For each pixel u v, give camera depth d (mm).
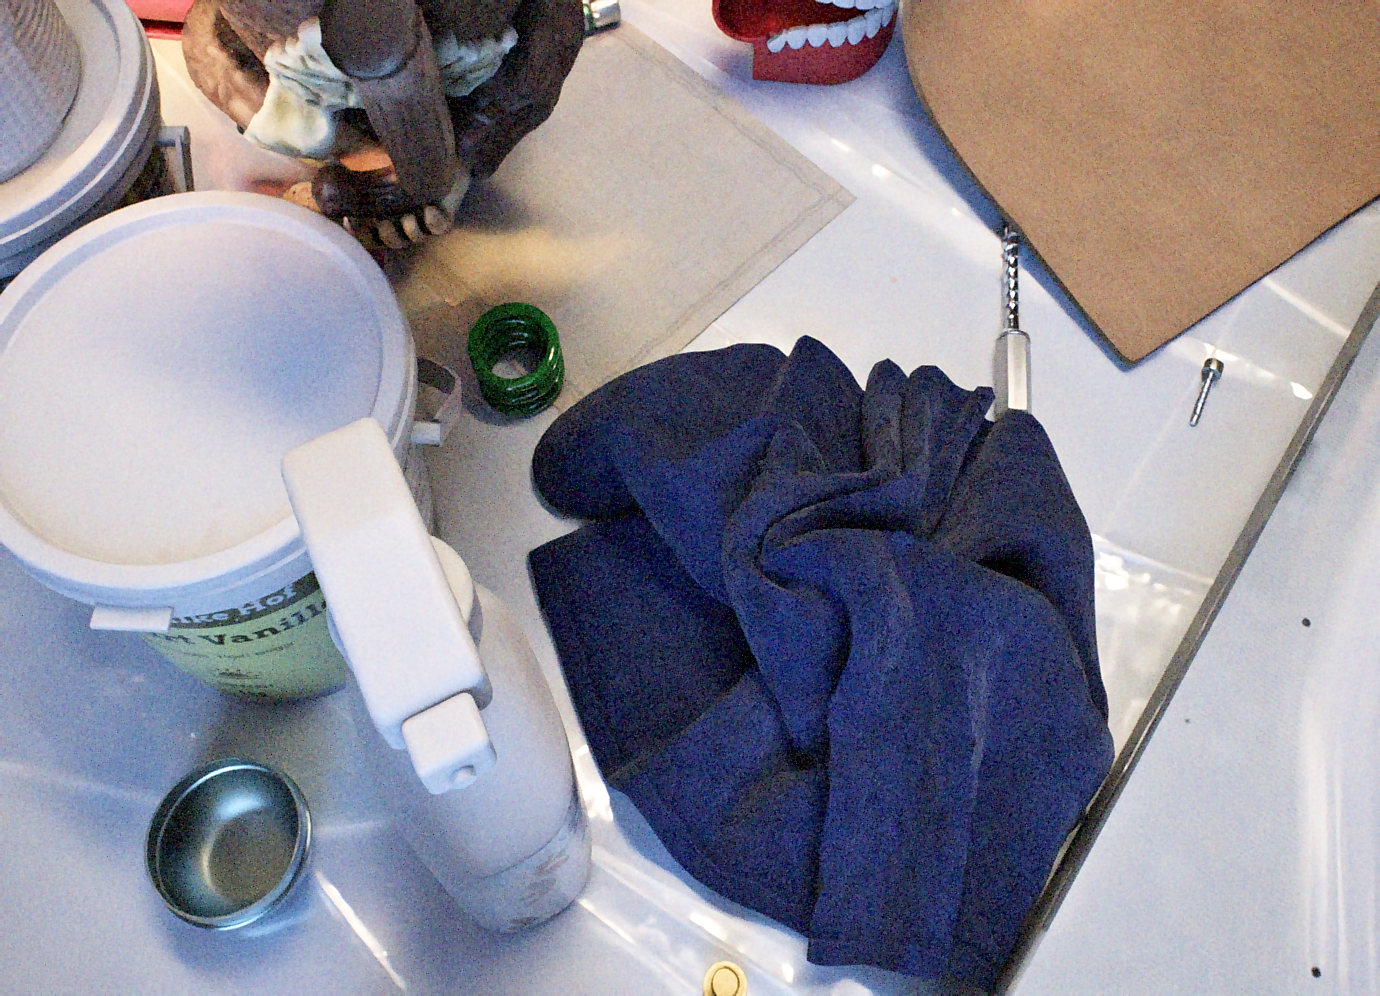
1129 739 453
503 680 332
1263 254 558
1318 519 454
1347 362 488
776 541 419
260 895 426
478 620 306
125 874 429
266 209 402
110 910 424
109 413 372
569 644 466
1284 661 430
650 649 465
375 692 241
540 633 473
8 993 411
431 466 504
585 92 595
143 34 444
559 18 420
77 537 354
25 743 449
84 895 426
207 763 417
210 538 355
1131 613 483
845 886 411
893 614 417
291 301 392
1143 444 518
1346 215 565
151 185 452
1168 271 550
